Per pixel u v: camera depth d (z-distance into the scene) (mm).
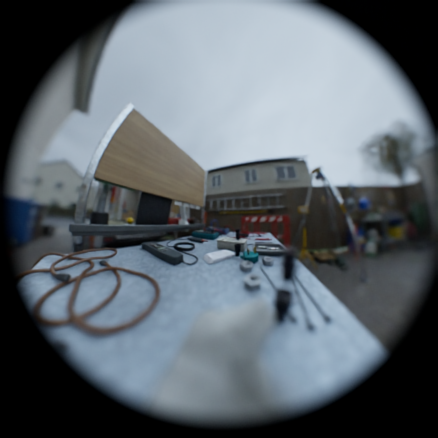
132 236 1509
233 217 2506
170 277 141
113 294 55
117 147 229
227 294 112
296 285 108
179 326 52
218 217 2677
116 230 236
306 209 1256
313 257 1247
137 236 1610
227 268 198
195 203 807
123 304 53
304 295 82
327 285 574
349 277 509
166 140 481
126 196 2955
